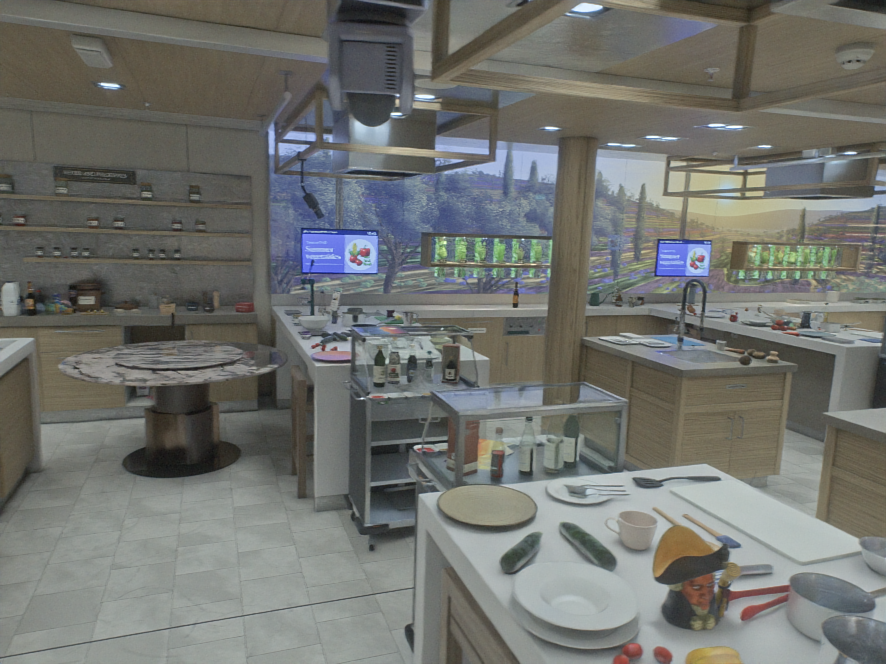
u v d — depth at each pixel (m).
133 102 4.326
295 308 6.428
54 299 5.552
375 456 3.945
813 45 2.536
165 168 6.052
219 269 6.339
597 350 5.236
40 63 3.319
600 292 7.780
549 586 1.504
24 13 2.295
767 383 4.556
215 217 6.250
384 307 6.747
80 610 3.007
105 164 5.891
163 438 4.682
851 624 1.288
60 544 3.592
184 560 3.456
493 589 1.560
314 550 3.596
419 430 3.737
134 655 2.712
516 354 7.089
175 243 6.173
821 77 3.034
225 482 4.481
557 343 5.379
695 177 7.950
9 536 3.669
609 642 1.346
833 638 1.287
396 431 3.705
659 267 7.673
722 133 4.750
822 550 1.797
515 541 1.801
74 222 5.876
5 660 2.672
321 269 6.374
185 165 6.103
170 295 6.233
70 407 5.596
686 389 4.316
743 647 1.384
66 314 5.507
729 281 8.383
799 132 4.625
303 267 6.314
